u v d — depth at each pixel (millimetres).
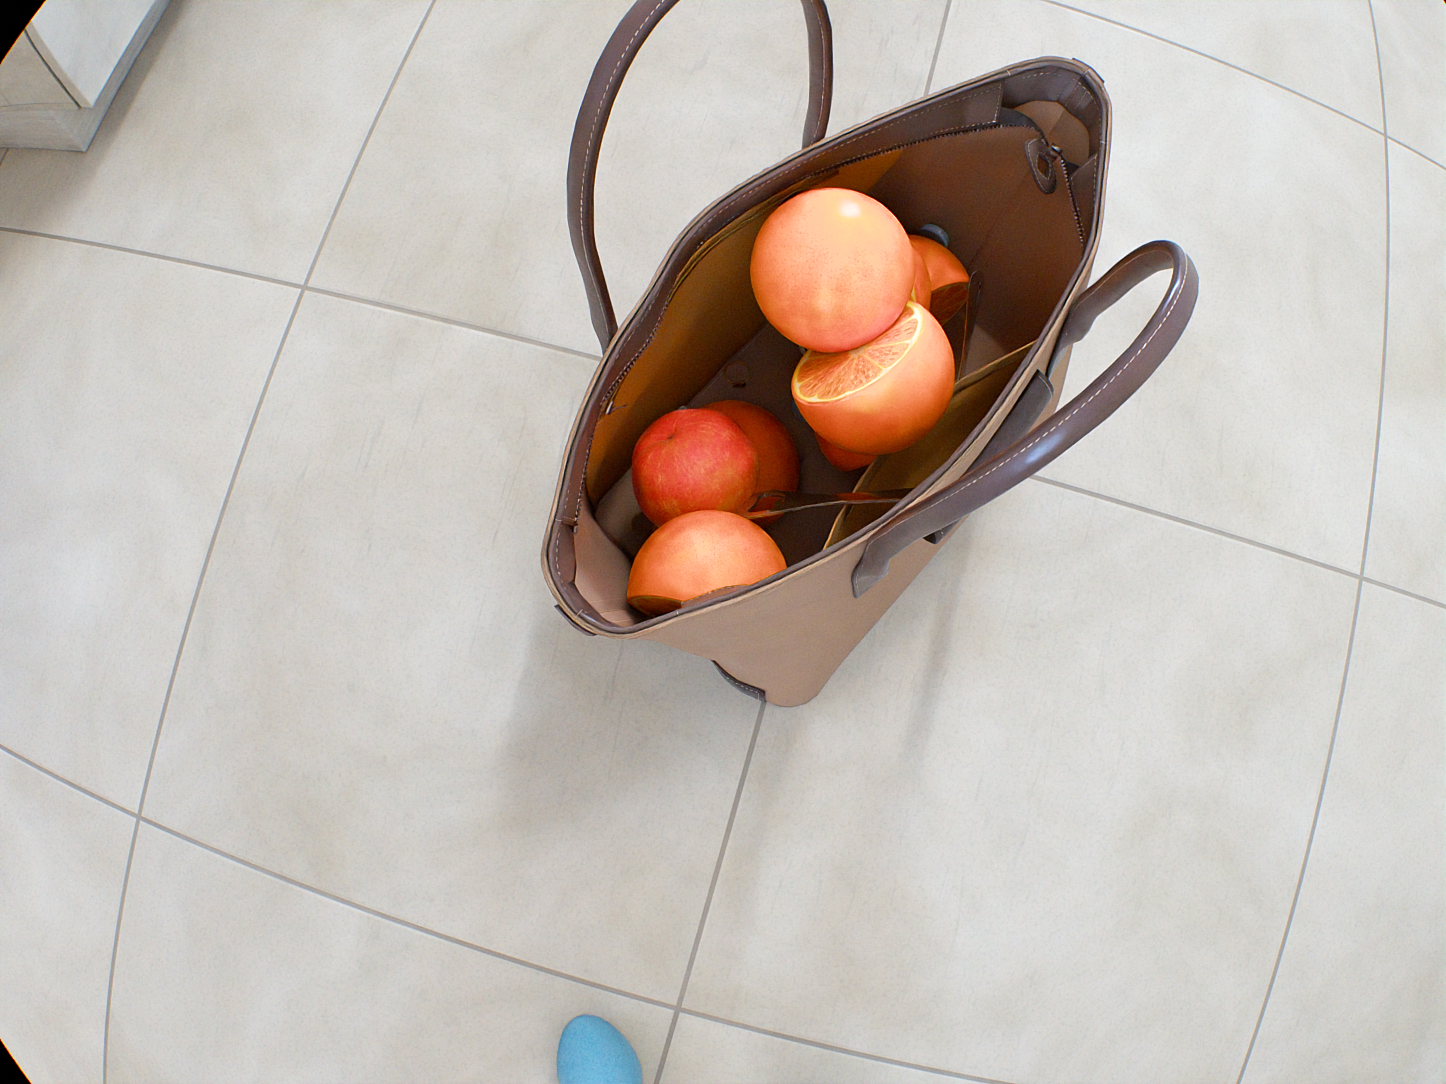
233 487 866
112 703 834
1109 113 672
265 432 874
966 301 826
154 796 821
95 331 890
